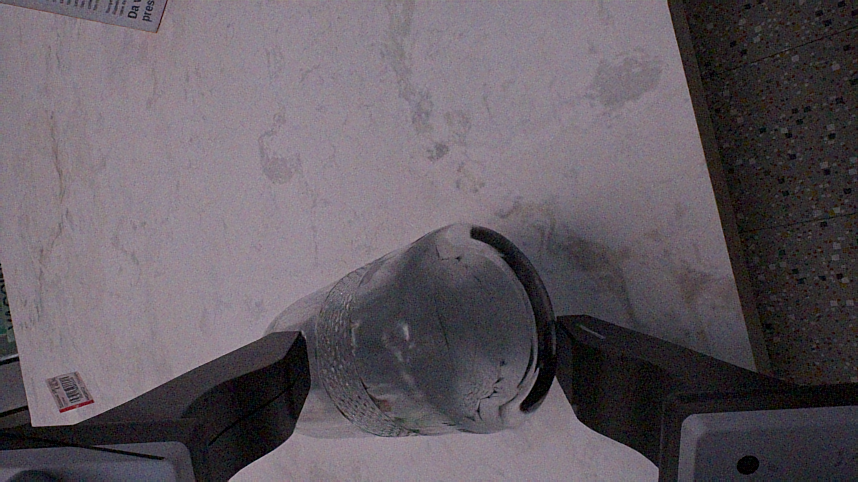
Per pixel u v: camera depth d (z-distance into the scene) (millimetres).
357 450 232
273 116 243
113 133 361
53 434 78
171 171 314
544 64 156
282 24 232
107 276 398
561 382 139
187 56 287
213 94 274
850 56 709
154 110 319
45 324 518
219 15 262
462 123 177
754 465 69
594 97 148
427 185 190
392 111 196
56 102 426
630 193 144
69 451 73
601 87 146
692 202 135
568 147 154
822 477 70
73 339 467
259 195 258
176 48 293
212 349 306
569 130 153
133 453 71
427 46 183
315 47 220
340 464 241
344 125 214
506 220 170
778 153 773
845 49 712
